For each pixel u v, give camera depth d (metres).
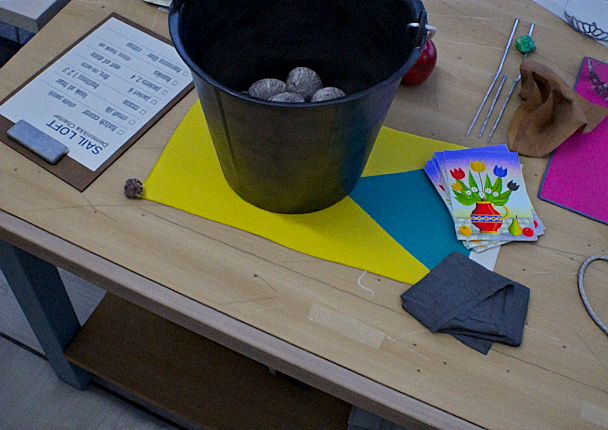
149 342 1.577
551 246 1.052
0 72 1.209
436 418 0.897
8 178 1.081
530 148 1.153
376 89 0.839
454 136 1.167
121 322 1.601
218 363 1.556
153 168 1.102
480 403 0.910
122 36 1.263
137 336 1.584
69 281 1.899
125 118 1.153
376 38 1.028
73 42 1.257
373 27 1.026
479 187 1.095
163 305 0.977
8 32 2.442
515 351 0.954
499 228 1.053
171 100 1.180
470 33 1.313
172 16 0.902
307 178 0.978
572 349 0.958
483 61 1.272
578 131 1.183
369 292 0.997
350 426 1.442
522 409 0.907
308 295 0.990
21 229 1.031
